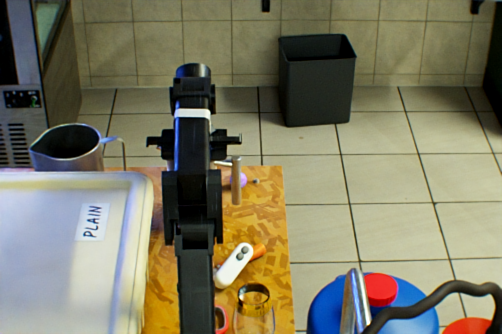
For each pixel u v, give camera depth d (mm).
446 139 3344
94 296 1313
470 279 2698
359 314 1297
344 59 3242
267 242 1752
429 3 3450
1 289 1321
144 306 1600
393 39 3546
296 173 3156
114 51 3544
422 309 1236
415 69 3632
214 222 1240
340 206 3001
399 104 3550
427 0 3442
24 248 1401
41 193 1522
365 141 3328
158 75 3621
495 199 3035
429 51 3582
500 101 3419
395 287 1962
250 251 1664
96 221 1459
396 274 2721
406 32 3527
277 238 1762
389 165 3200
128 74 3611
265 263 1700
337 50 3443
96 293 1319
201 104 1349
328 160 3224
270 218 1814
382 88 3654
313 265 2756
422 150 3282
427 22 3501
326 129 3393
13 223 1453
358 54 3584
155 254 1719
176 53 3559
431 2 3448
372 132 3379
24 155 2898
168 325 1561
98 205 1495
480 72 3647
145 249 1404
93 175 1548
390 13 3474
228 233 1774
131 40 3517
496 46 3452
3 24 2598
